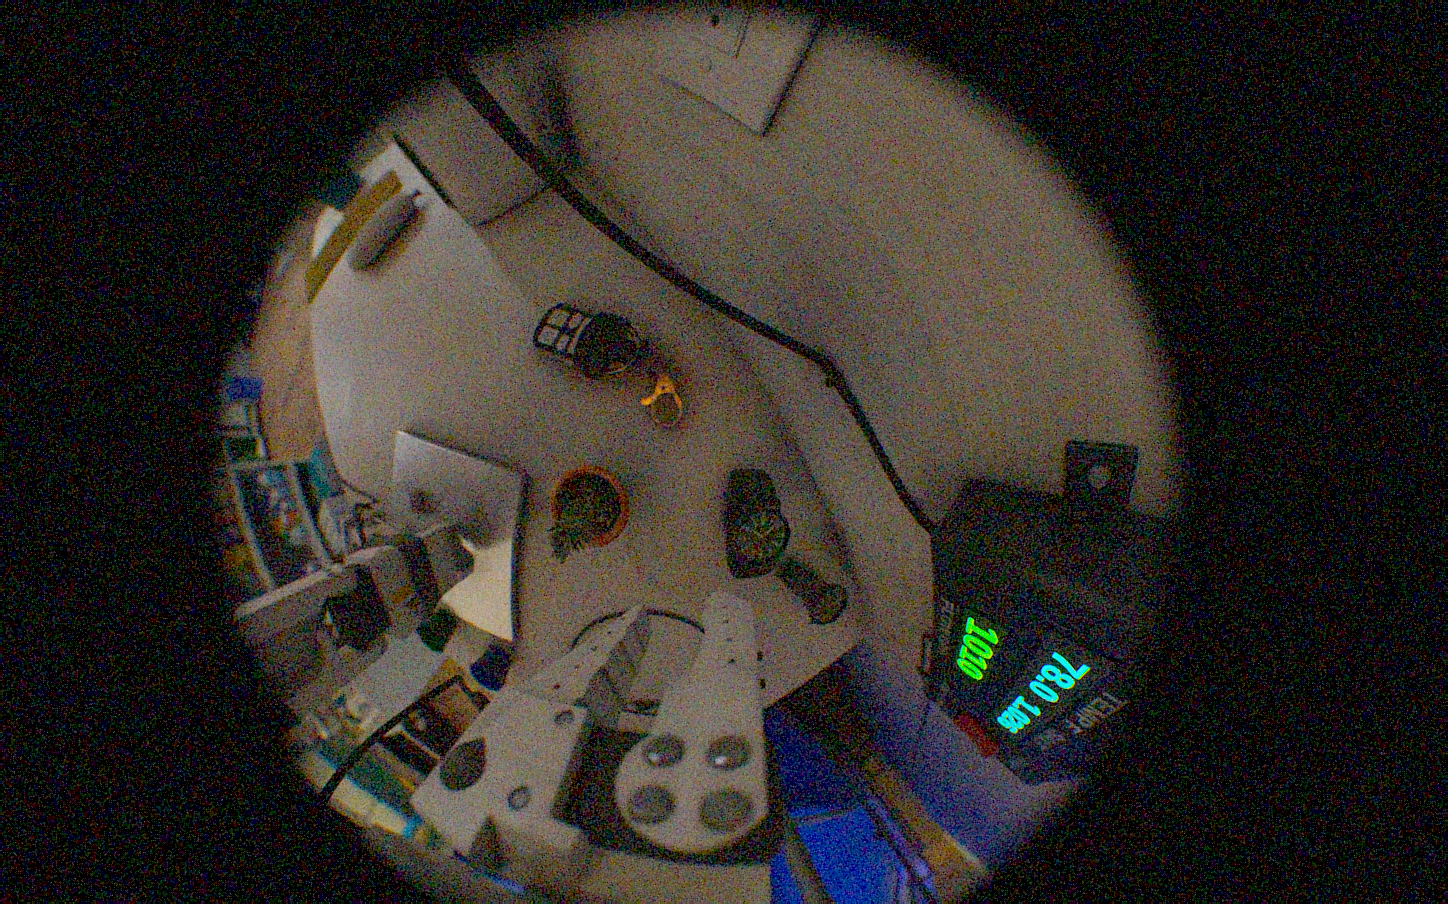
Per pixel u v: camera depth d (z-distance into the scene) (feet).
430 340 0.462
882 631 0.827
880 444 0.414
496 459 0.588
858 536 0.684
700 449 0.690
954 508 0.230
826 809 1.320
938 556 0.227
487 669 0.660
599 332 0.531
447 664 3.289
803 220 0.221
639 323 0.607
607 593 0.704
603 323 0.528
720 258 0.432
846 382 0.404
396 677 1.421
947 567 0.216
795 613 0.840
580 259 0.532
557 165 0.396
